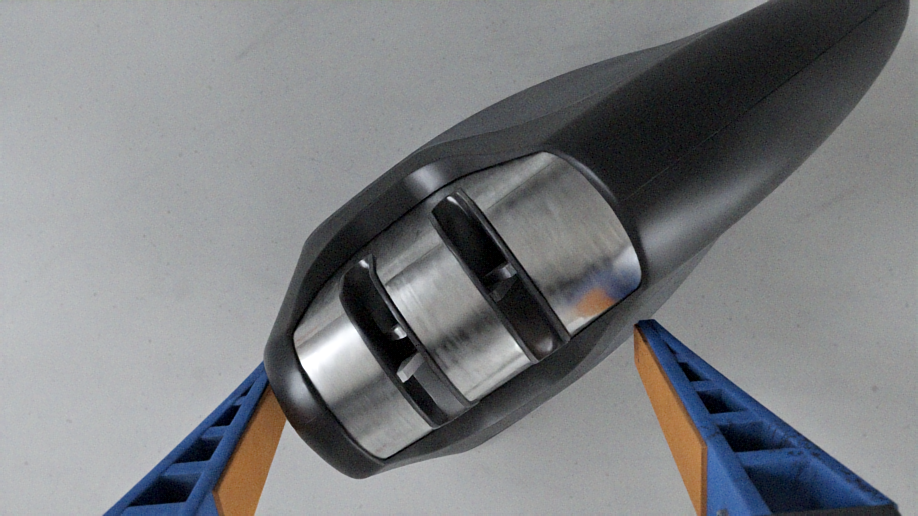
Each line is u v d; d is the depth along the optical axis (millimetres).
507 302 159
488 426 188
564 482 202
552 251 139
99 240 201
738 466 115
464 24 198
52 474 204
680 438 136
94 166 200
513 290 159
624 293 144
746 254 199
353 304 153
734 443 128
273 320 201
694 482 129
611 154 136
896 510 102
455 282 142
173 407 203
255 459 146
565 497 202
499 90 198
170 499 133
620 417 201
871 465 200
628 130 137
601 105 142
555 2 197
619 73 160
